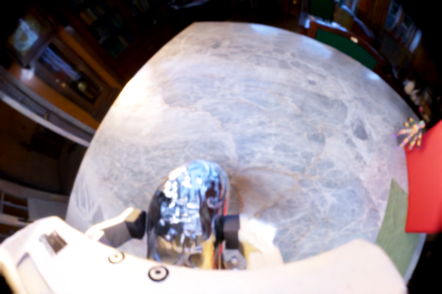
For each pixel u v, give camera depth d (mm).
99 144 392
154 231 76
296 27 1648
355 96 238
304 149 242
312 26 343
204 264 63
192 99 342
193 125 316
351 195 185
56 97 801
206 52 403
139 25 1022
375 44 325
